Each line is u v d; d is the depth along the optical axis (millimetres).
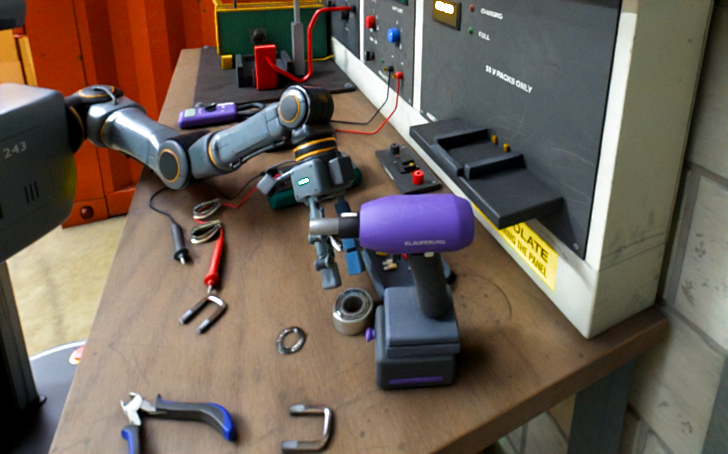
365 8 1200
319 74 1422
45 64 1719
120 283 572
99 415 415
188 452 388
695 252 523
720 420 504
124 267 600
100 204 1917
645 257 520
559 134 519
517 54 583
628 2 420
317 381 452
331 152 579
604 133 459
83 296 1529
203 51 1668
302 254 632
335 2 1520
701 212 513
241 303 546
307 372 461
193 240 653
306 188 551
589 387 586
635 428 624
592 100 467
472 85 698
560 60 508
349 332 504
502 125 628
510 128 610
